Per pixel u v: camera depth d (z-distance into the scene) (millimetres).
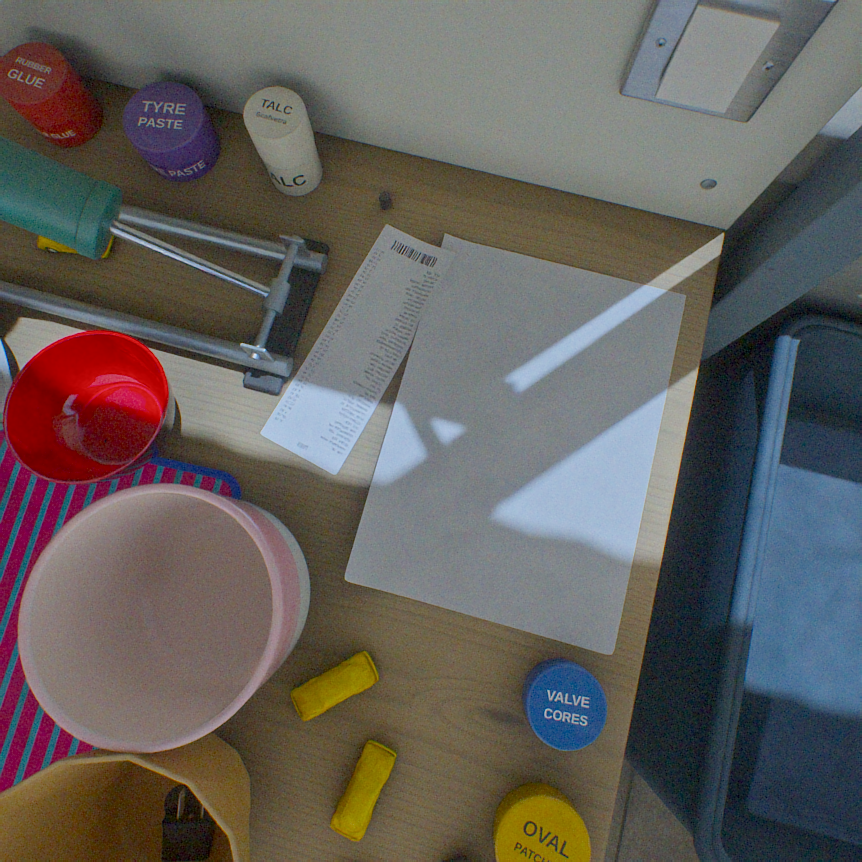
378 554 421
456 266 470
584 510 431
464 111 425
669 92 339
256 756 400
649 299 463
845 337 562
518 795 381
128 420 436
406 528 428
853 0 282
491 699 406
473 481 435
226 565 416
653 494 433
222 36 418
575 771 396
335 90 440
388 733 402
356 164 491
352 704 406
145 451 383
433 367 452
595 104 386
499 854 367
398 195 485
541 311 462
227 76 458
